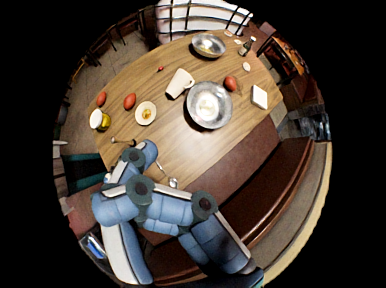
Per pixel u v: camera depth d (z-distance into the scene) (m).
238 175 0.834
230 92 0.538
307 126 1.107
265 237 0.376
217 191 0.818
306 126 1.132
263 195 0.545
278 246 0.261
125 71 0.472
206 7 0.345
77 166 0.425
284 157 0.632
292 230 0.260
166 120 0.507
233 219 0.566
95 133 0.462
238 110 0.543
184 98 0.513
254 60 0.558
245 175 0.841
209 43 0.505
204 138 0.526
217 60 0.528
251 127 0.553
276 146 0.880
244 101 0.547
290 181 0.438
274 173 0.610
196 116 0.504
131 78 0.480
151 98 0.497
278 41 0.642
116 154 0.482
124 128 0.485
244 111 0.547
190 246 0.051
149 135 0.500
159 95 0.500
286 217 0.360
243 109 0.546
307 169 0.424
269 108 0.569
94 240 0.326
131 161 0.059
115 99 0.473
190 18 0.523
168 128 0.509
